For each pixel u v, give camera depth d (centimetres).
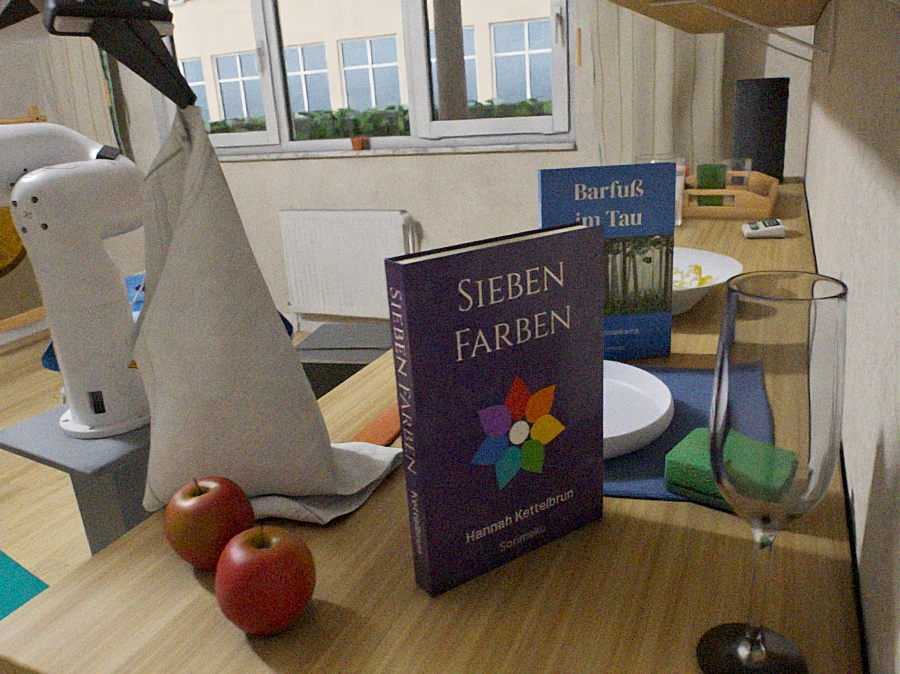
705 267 106.0
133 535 55.5
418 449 42.9
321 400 78.6
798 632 41.1
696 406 70.5
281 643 43.3
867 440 48.0
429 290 40.7
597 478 52.4
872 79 59.7
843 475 59.8
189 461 56.3
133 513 89.2
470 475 45.6
